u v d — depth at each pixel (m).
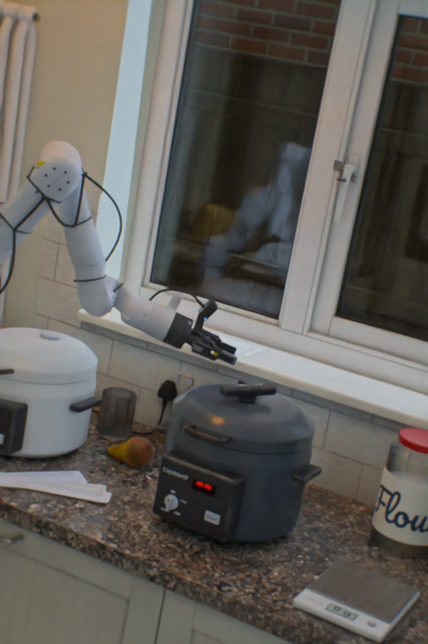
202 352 2.426
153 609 2.127
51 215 2.816
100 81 2.700
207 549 2.170
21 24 2.678
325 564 2.197
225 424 2.147
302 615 1.988
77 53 2.718
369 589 2.086
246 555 2.174
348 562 2.179
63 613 2.239
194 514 2.160
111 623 2.187
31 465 2.415
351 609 2.008
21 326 2.924
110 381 2.809
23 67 2.733
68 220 2.354
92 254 2.370
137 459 2.466
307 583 2.107
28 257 2.880
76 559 2.196
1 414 2.357
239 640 2.047
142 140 2.845
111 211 2.806
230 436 2.132
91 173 2.751
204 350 2.425
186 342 2.451
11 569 2.286
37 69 2.779
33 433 2.402
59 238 2.816
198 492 2.148
